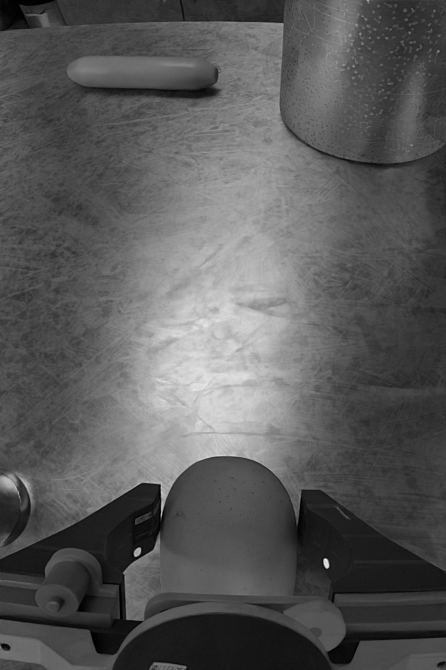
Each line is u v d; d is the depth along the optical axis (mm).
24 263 312
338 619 105
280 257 298
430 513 230
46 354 283
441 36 222
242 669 83
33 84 397
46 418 267
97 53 408
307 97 294
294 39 266
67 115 372
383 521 230
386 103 269
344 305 281
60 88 390
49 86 393
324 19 234
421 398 255
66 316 293
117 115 366
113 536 164
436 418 249
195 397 265
